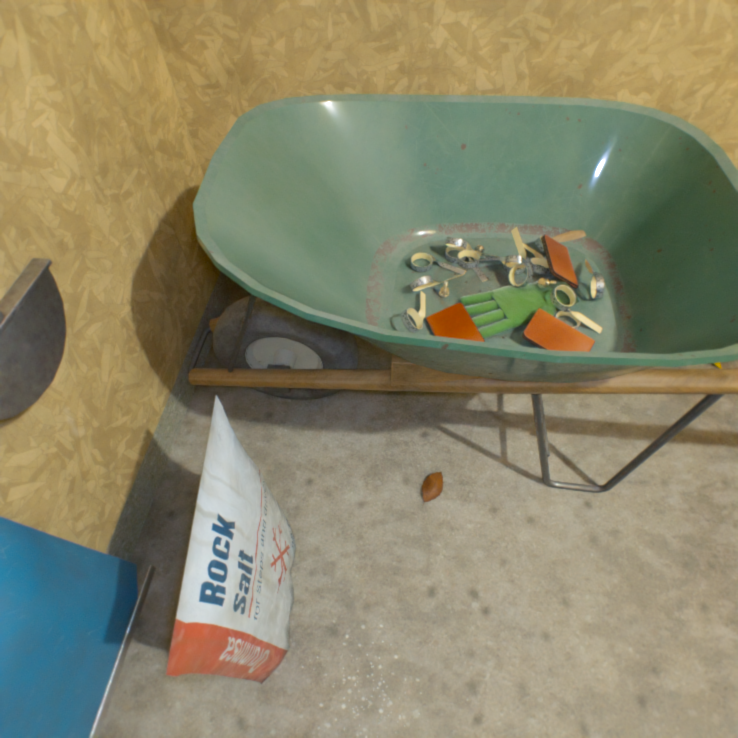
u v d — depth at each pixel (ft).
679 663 2.778
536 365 2.007
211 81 3.312
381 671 2.795
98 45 2.571
